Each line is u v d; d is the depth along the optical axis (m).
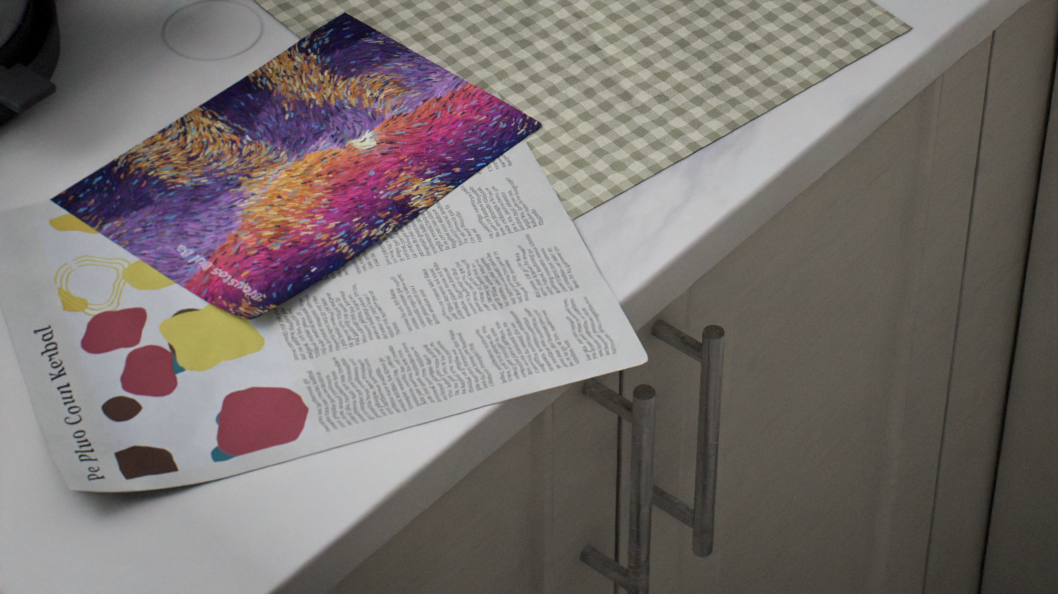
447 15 1.505
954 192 1.715
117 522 1.201
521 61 1.475
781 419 1.642
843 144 1.458
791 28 1.507
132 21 1.492
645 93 1.456
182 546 1.191
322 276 1.327
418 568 1.356
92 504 1.209
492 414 1.266
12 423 1.247
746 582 1.699
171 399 1.262
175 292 1.319
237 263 1.336
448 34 1.491
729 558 1.663
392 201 1.377
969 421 1.904
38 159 1.396
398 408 1.262
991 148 1.736
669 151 1.418
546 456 1.417
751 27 1.507
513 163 1.405
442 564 1.372
